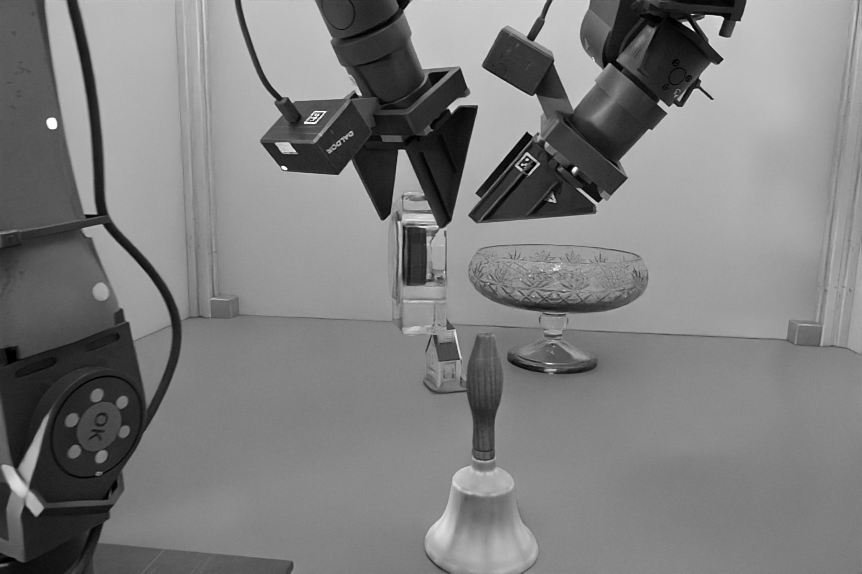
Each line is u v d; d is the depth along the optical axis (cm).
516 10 107.0
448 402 76.6
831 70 102.8
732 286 110.2
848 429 70.6
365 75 48.7
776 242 108.1
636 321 113.2
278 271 119.7
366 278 117.8
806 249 107.7
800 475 59.3
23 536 24.4
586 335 110.8
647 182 109.0
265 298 120.9
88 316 26.8
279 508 51.6
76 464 26.2
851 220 103.0
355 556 45.4
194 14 109.6
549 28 106.8
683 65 47.0
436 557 44.6
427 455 62.0
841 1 101.0
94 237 90.9
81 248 26.7
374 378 85.1
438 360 79.2
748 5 102.7
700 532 49.3
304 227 117.6
